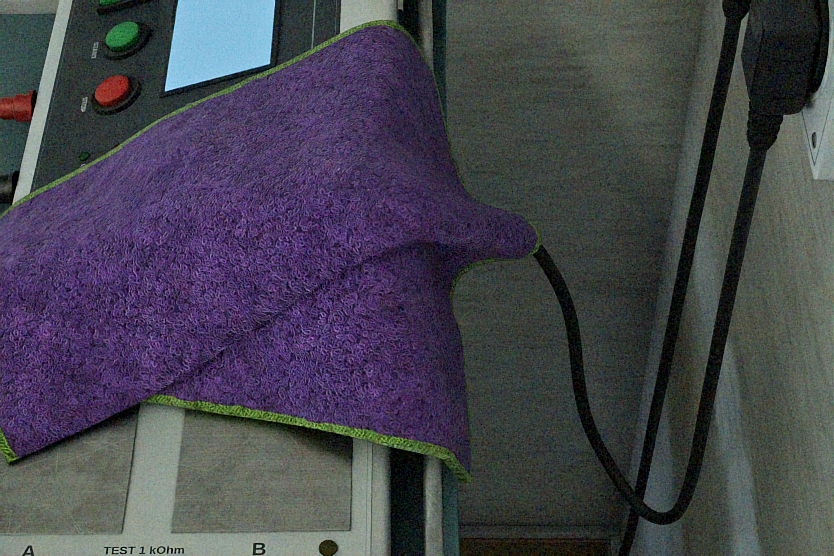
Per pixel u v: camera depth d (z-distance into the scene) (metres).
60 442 0.667
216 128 0.712
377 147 0.682
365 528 0.638
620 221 1.215
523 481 1.488
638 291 1.278
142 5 0.824
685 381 1.134
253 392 0.671
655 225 1.218
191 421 0.673
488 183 1.185
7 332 0.679
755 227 0.882
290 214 0.658
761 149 0.612
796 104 0.577
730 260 0.664
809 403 0.753
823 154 0.566
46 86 0.807
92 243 0.685
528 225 0.714
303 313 0.666
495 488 1.497
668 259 1.220
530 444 1.442
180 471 0.656
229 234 0.665
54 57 0.821
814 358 0.743
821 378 0.729
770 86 0.570
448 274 0.726
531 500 1.512
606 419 1.411
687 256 0.786
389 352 0.657
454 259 0.724
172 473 0.657
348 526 0.637
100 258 0.681
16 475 0.656
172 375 0.672
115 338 0.676
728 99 0.966
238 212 0.666
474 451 1.451
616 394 1.383
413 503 0.689
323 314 0.662
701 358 1.065
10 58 0.893
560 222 1.217
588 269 1.258
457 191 0.728
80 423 0.667
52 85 0.805
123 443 0.666
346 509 0.643
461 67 1.099
